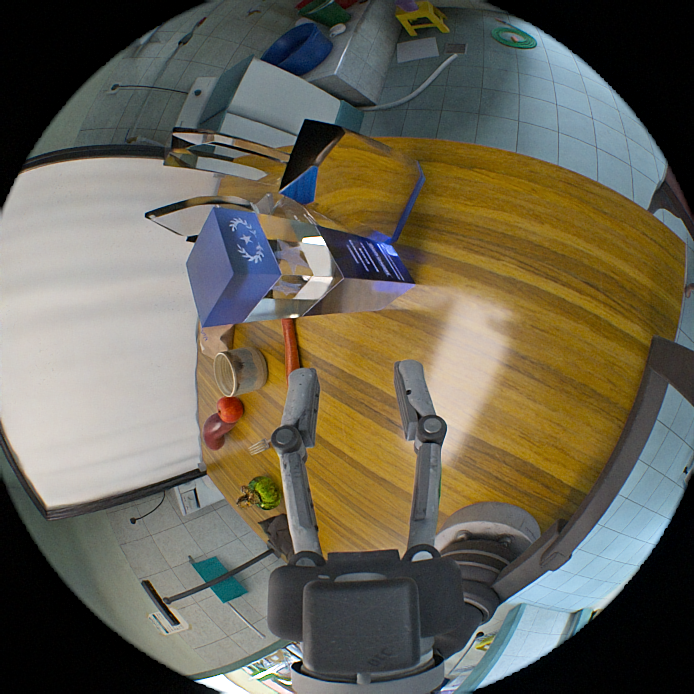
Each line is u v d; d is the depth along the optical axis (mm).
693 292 335
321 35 728
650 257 147
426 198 320
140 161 432
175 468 903
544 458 265
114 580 588
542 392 265
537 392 269
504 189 256
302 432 109
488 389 308
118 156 362
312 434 114
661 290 142
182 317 732
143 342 660
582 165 647
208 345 624
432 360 351
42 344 377
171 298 698
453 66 834
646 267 155
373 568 59
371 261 292
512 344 284
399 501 409
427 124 1048
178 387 811
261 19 681
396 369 132
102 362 554
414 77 993
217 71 847
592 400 223
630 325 183
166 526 1152
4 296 214
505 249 273
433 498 80
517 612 843
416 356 364
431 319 345
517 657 402
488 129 875
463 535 285
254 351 562
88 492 563
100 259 472
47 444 406
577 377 236
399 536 418
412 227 340
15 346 285
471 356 318
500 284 284
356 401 437
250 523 807
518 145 815
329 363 460
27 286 289
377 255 311
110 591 492
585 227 203
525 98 688
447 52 810
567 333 240
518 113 750
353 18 700
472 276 304
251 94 747
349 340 429
